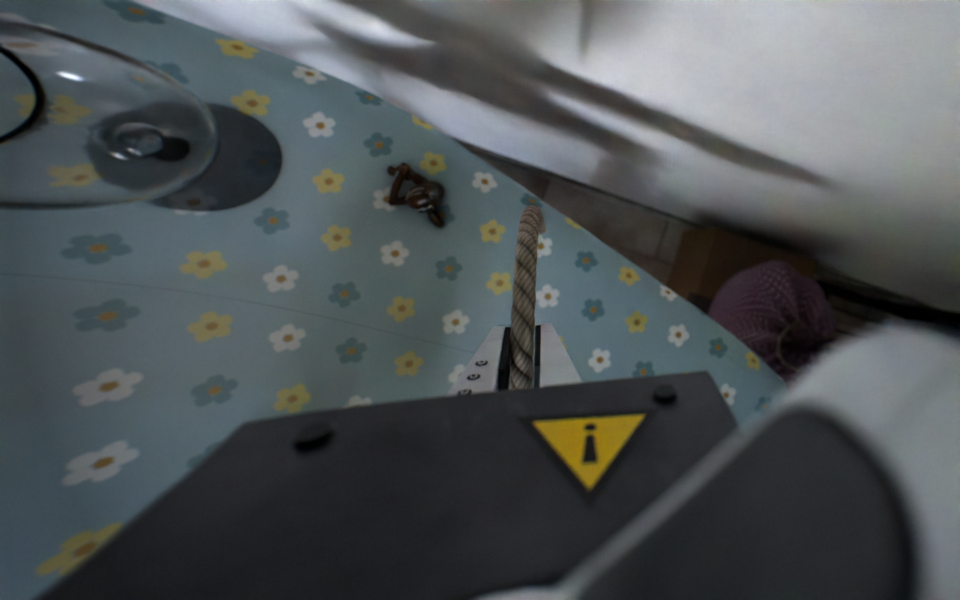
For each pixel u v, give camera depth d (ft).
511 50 1.791
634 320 1.715
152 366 1.425
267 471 0.341
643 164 2.878
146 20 1.480
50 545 1.396
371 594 0.266
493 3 1.475
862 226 2.703
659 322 1.736
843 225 2.817
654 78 1.621
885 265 3.641
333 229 1.522
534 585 0.270
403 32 1.978
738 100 1.581
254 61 1.515
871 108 1.369
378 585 0.270
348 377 1.508
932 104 1.256
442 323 1.574
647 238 4.684
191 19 2.959
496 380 0.550
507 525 0.300
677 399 0.426
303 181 1.514
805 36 1.133
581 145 2.904
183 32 1.491
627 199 4.399
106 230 1.426
